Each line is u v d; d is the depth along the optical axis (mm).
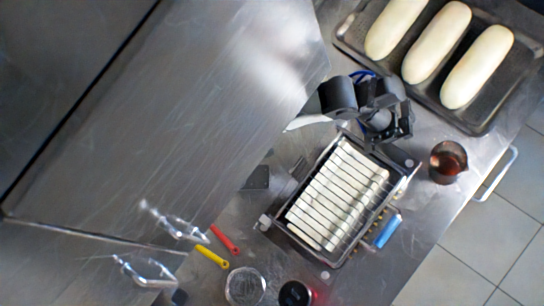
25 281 716
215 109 854
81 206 717
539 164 2410
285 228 1640
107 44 629
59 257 748
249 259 1678
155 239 962
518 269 2341
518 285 2328
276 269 1657
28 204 628
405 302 2398
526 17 1669
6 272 672
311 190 1629
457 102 1608
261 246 1679
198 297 1684
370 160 1664
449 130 1644
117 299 985
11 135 628
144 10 628
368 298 1591
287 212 1679
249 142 1042
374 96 1200
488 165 1603
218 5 695
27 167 620
